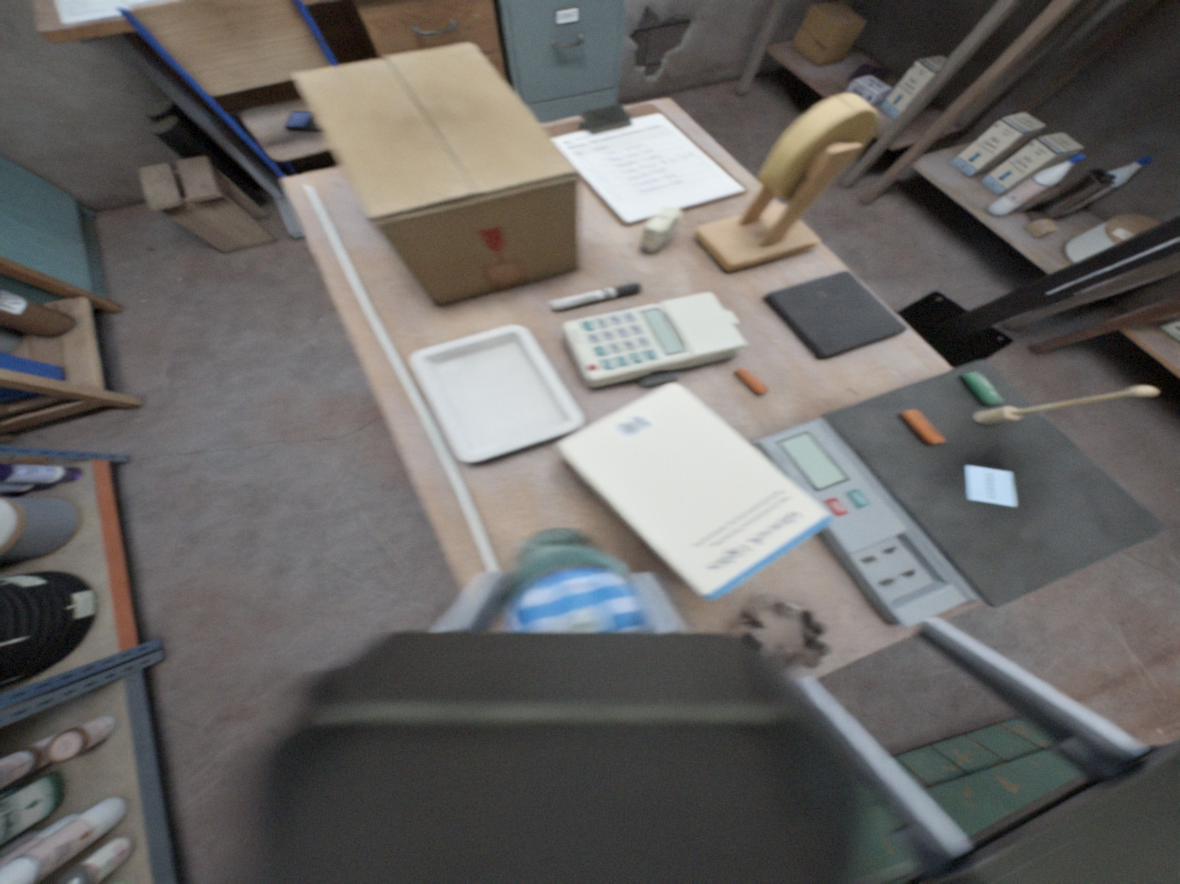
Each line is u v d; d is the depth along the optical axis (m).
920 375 0.425
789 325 0.440
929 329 1.434
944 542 0.321
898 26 1.627
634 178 0.525
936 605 0.317
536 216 0.357
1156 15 1.125
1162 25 1.125
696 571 0.234
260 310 1.432
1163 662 1.062
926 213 1.666
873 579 0.338
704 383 0.417
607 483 0.252
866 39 1.744
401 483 1.209
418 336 0.433
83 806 0.843
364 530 1.155
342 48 1.262
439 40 1.066
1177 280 1.334
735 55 1.857
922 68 1.432
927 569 0.339
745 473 0.256
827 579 0.348
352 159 0.325
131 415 1.275
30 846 0.759
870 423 0.358
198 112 1.222
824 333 0.424
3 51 1.107
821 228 1.624
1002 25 1.383
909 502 0.332
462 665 0.072
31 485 1.044
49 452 1.036
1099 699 1.028
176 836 0.901
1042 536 0.324
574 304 0.441
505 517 0.363
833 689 1.028
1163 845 0.093
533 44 1.169
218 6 0.779
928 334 1.425
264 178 1.482
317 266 1.510
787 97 1.941
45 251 1.273
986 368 0.382
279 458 1.231
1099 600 1.117
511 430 0.391
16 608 0.859
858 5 1.708
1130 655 1.067
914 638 1.074
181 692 1.002
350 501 1.186
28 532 0.956
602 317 0.398
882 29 1.677
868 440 0.352
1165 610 1.110
